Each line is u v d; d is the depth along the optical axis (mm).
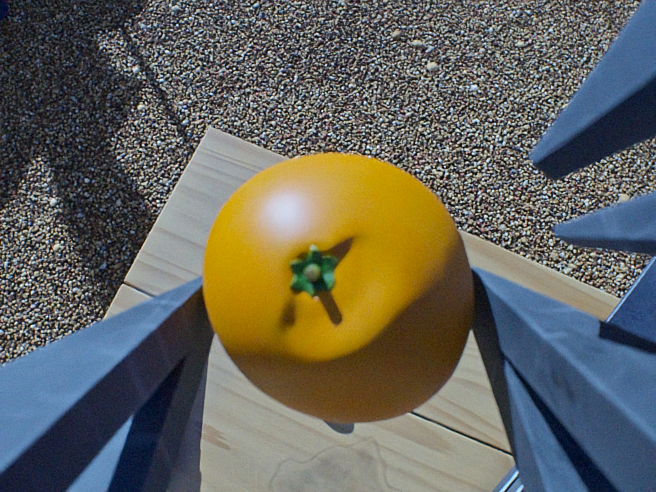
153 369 77
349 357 72
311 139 1330
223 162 471
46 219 1239
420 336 75
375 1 1460
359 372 73
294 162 88
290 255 74
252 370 82
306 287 74
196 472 395
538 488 74
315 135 1332
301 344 74
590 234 60
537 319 75
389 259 74
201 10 1437
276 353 75
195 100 1345
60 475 54
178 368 89
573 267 1250
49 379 61
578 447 75
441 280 78
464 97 1383
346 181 80
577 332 69
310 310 73
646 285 403
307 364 74
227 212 86
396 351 73
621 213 57
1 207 1242
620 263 1257
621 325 393
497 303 87
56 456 53
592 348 65
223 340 85
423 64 1405
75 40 1397
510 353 82
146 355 75
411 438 408
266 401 412
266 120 1336
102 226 1244
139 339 73
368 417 83
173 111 1334
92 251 1225
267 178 85
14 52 1381
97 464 77
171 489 390
